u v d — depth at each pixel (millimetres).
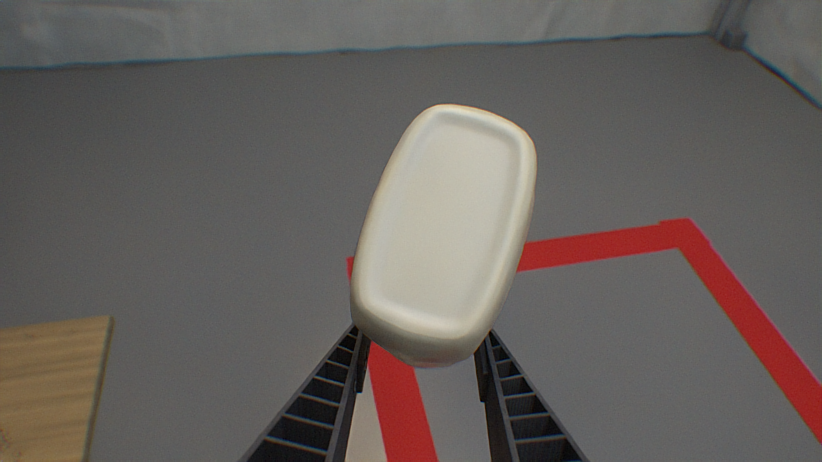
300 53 909
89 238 603
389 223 148
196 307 545
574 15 963
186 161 703
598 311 566
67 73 836
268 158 715
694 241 644
